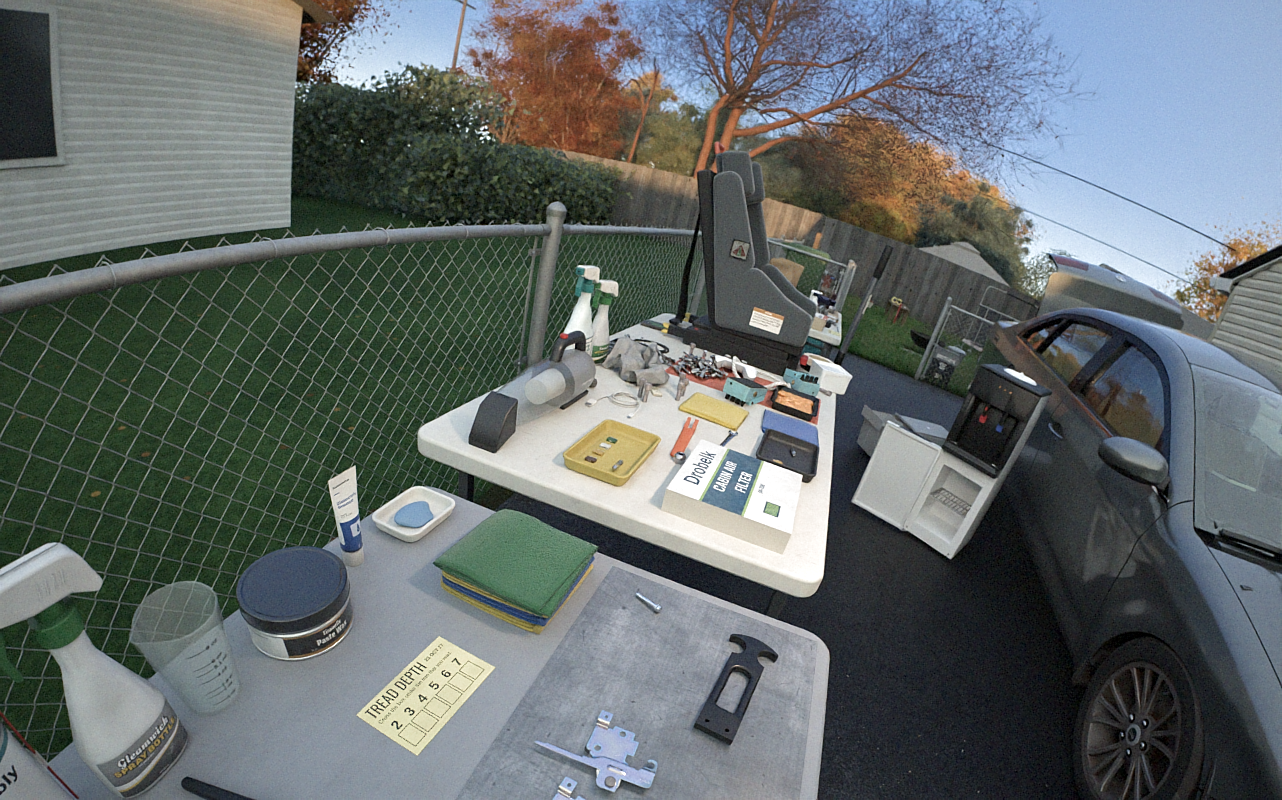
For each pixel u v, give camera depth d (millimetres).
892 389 5452
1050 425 2329
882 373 6018
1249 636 1023
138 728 284
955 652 1966
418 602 567
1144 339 1916
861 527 2621
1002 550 2872
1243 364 1680
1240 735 916
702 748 515
